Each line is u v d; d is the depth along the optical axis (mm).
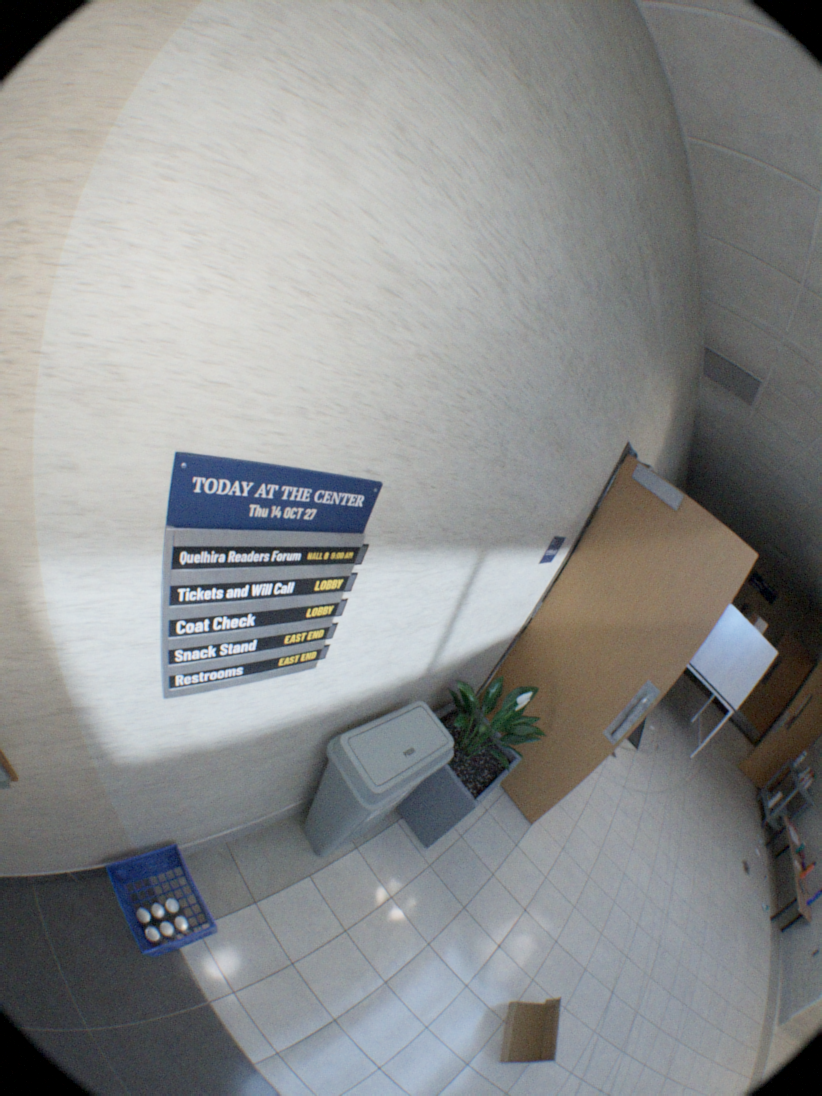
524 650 2193
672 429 2525
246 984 689
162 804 763
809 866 1277
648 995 892
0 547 248
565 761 1905
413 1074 526
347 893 1256
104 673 466
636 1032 655
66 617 372
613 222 679
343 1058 538
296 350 450
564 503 1487
